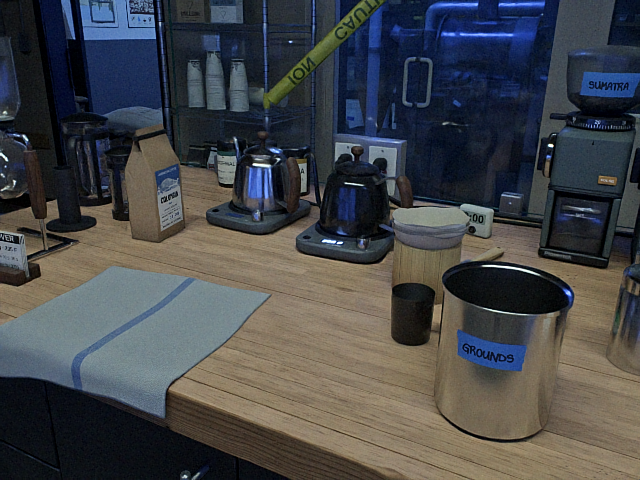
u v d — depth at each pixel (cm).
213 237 114.2
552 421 62.0
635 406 64.7
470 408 58.3
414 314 74.1
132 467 79.0
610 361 73.0
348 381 68.4
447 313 58.6
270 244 111.0
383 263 102.8
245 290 90.6
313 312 84.8
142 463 77.6
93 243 110.2
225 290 90.5
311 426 60.6
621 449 58.0
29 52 391.0
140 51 594.5
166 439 73.4
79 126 126.4
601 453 57.4
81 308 84.5
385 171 134.9
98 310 84.0
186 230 117.9
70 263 100.9
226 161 146.4
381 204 106.7
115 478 81.9
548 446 58.3
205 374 69.4
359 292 91.4
